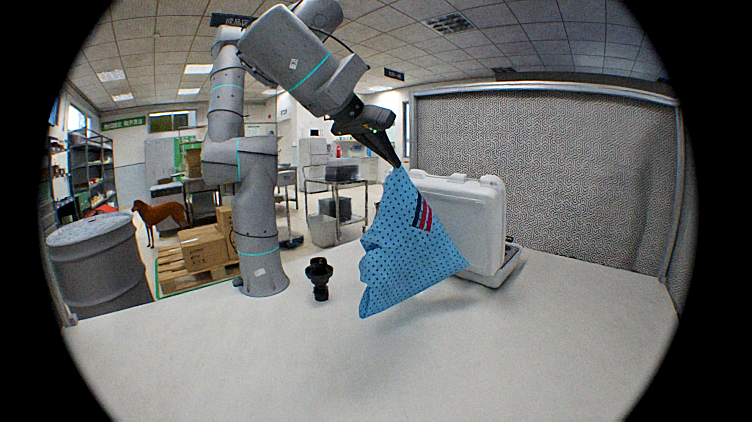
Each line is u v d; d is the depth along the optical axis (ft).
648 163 1.773
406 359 1.466
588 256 2.519
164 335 1.428
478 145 3.493
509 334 1.581
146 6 4.387
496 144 3.252
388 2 7.591
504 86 2.873
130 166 16.858
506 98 3.018
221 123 1.880
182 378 1.095
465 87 3.290
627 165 2.000
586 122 2.323
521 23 7.579
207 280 6.775
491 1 6.533
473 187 1.828
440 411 1.045
